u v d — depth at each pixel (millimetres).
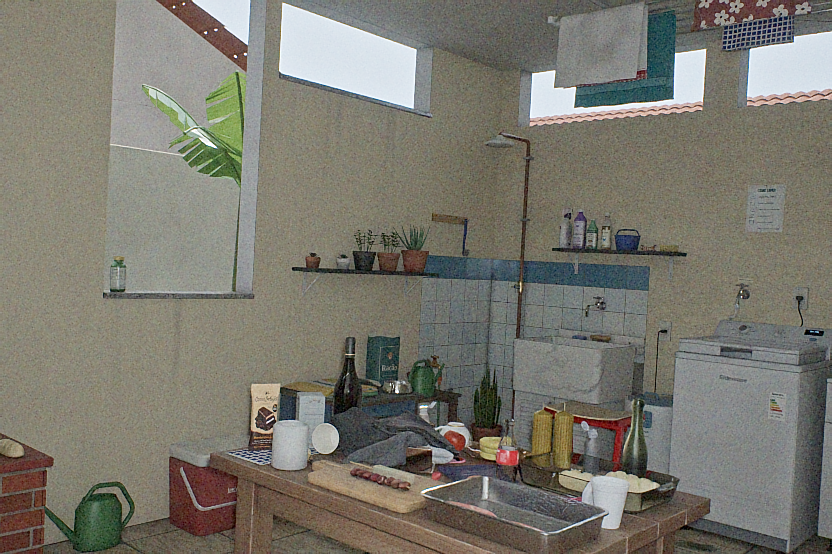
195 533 3568
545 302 5312
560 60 3696
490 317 5614
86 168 3415
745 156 4457
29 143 3235
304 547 3505
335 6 4336
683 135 4700
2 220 3173
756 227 4406
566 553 1467
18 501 2612
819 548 3858
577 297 5150
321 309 4450
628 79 3501
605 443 4574
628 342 4841
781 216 4318
